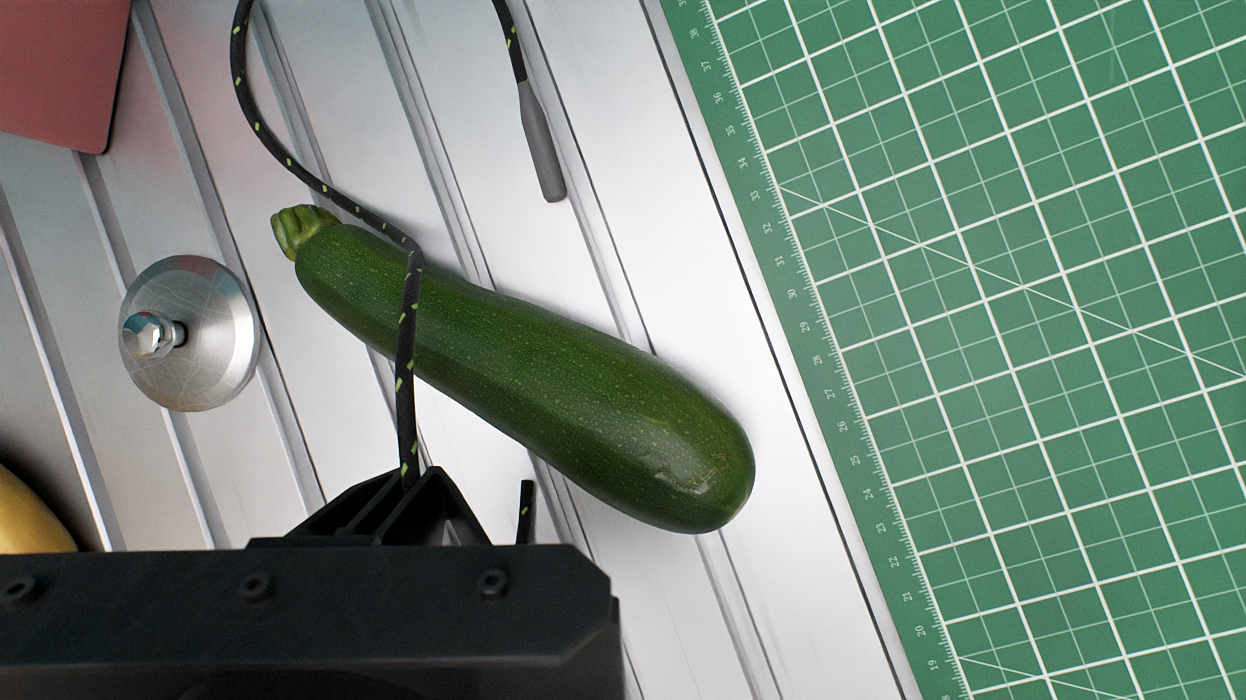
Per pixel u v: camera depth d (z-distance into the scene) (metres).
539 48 0.276
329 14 0.280
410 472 0.175
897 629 0.243
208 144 0.293
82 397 0.310
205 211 0.296
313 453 0.289
